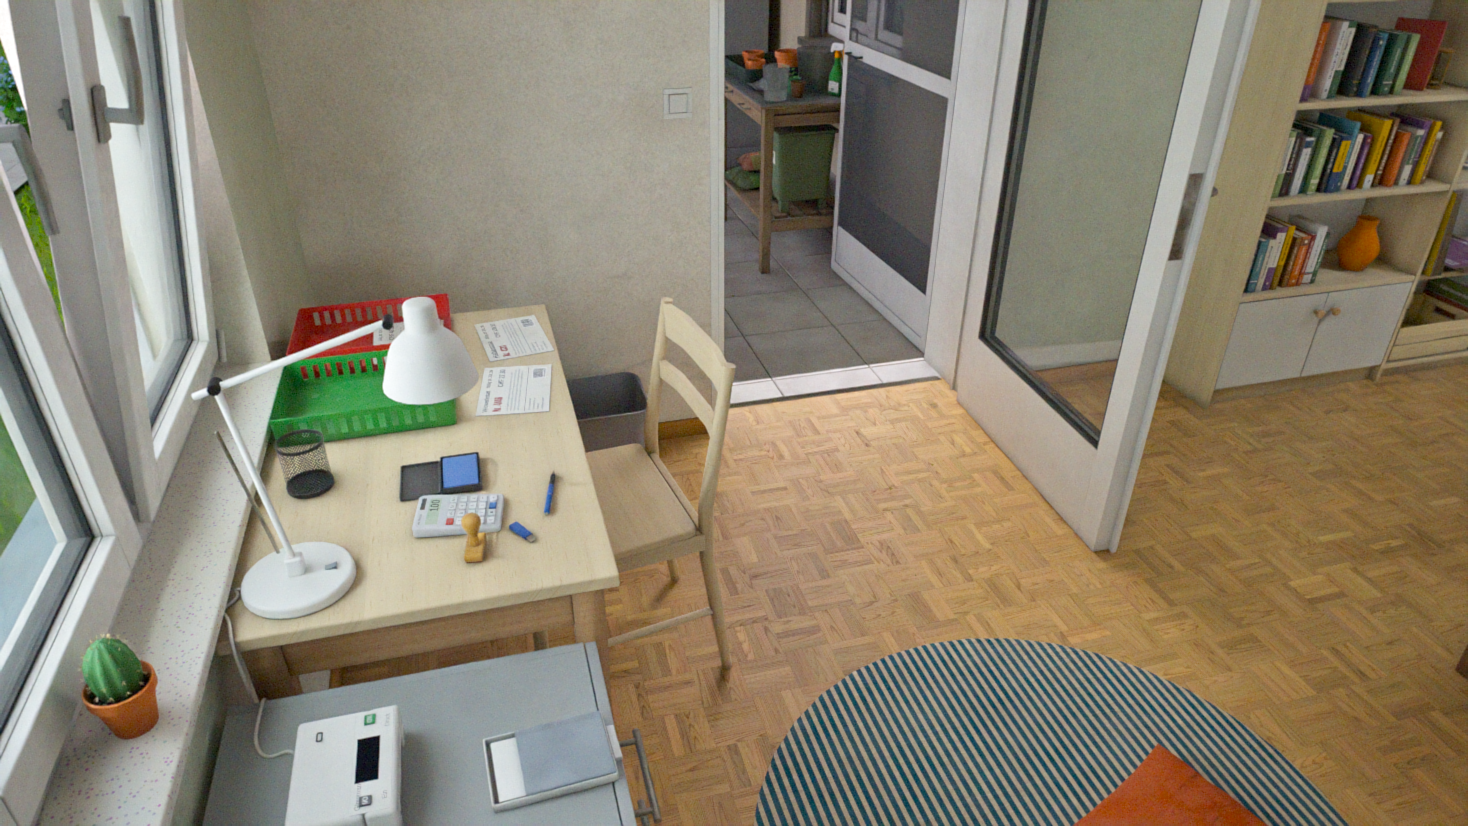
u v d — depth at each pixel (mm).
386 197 2624
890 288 4012
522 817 1242
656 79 2664
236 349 2040
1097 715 2205
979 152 3160
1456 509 2918
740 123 5547
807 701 2248
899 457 3164
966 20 3125
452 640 1531
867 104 3962
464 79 2528
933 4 3657
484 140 2620
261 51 2367
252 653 1428
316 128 2489
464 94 2547
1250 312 3273
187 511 1593
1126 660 2365
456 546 1572
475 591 1476
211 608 1388
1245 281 3195
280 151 2492
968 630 2456
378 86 2480
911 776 2057
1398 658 2369
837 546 2755
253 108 2236
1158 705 2231
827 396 3519
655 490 2198
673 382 2226
